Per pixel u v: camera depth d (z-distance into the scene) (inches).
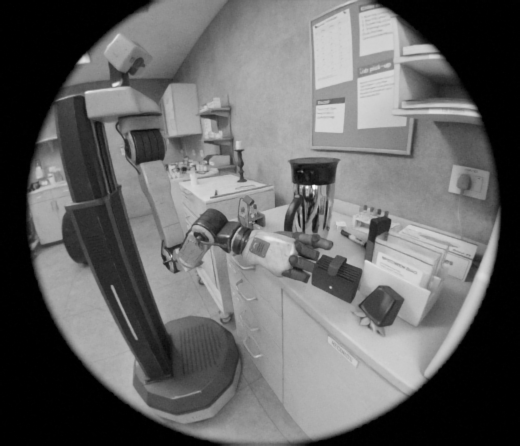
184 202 63.19
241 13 51.45
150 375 32.48
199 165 103.81
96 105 20.24
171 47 85.89
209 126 90.83
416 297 14.64
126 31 62.41
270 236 16.75
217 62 70.79
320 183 22.06
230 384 35.68
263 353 35.59
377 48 26.02
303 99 41.46
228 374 36.36
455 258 19.24
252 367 45.32
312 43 35.14
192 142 122.25
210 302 66.17
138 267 32.33
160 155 26.82
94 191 22.51
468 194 21.53
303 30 36.45
